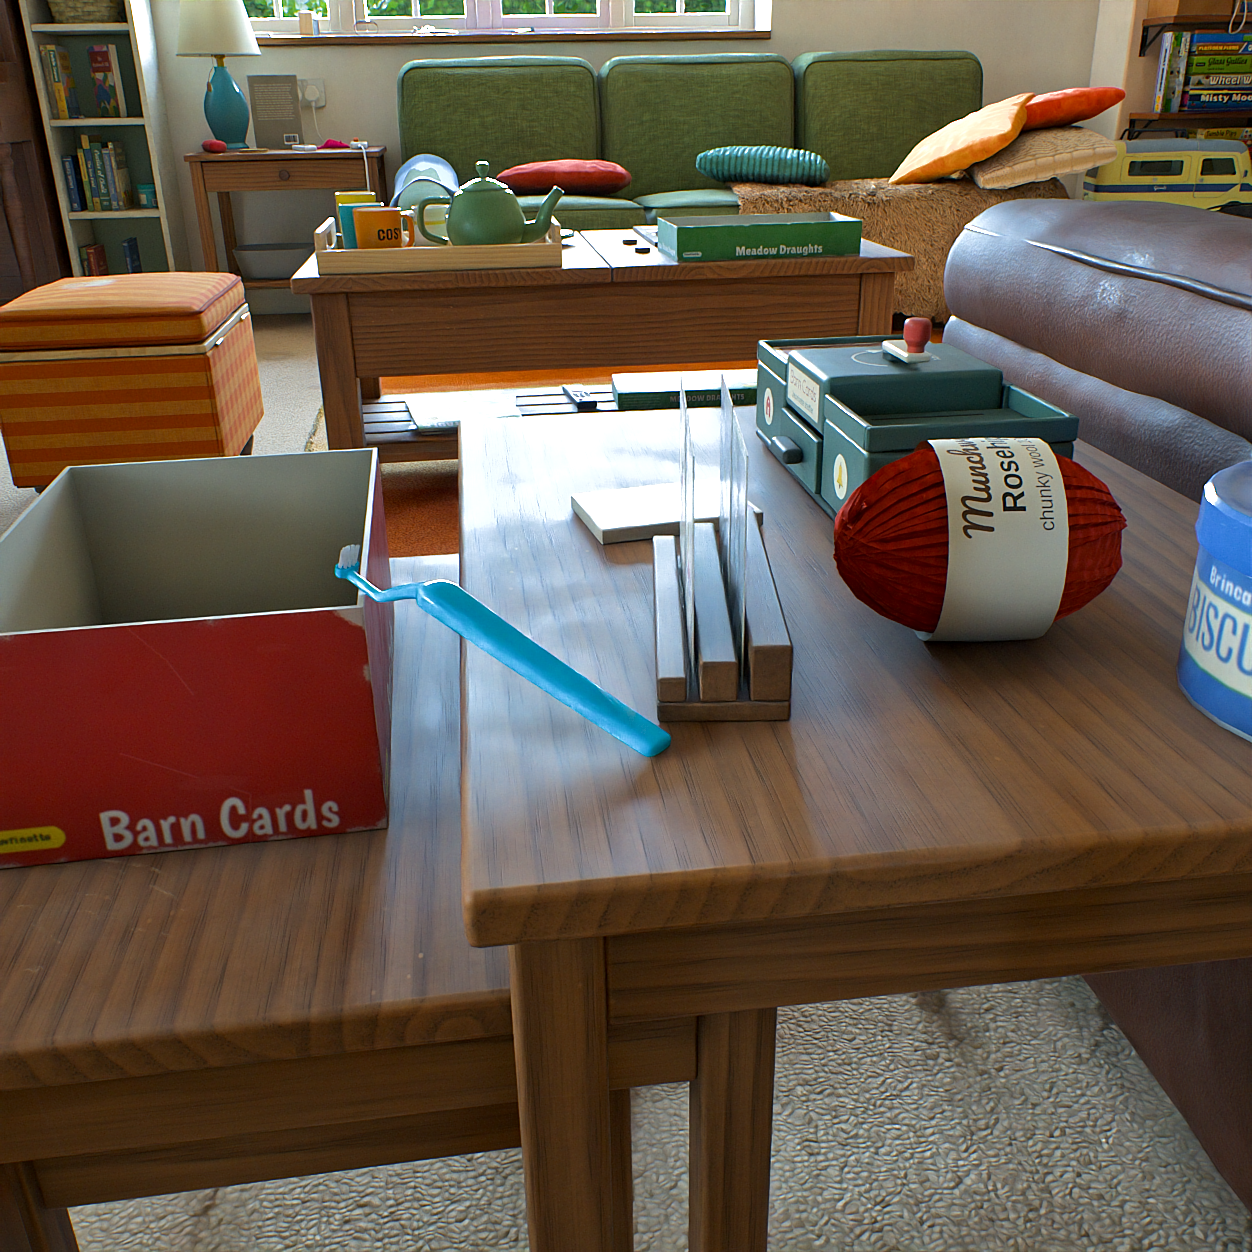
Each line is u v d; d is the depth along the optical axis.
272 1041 0.412
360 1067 0.446
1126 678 0.456
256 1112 0.448
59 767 0.478
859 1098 0.944
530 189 3.775
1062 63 4.523
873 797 0.382
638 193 4.206
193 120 4.223
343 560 0.485
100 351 2.108
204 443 2.195
